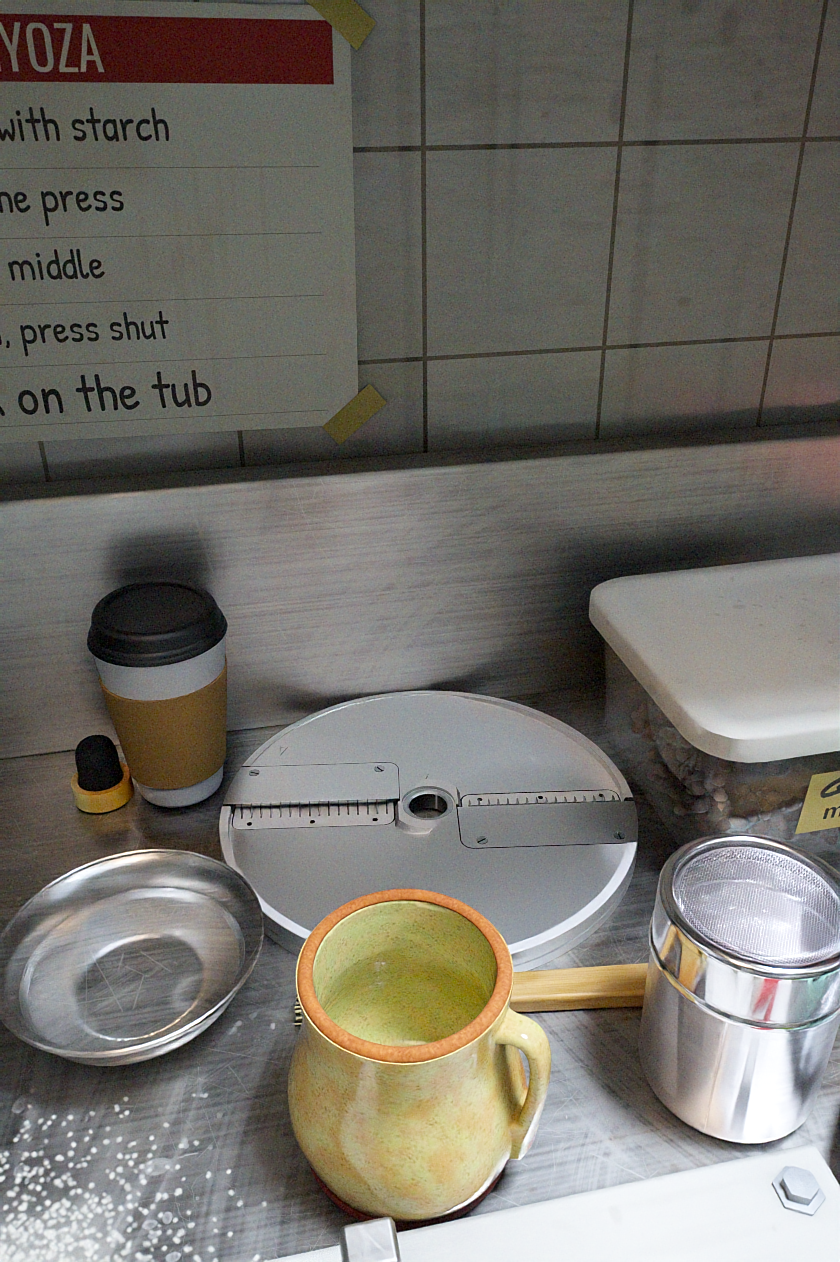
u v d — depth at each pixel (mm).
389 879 441
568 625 576
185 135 443
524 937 407
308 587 530
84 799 496
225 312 482
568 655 586
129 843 480
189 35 426
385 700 566
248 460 521
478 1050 286
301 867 451
